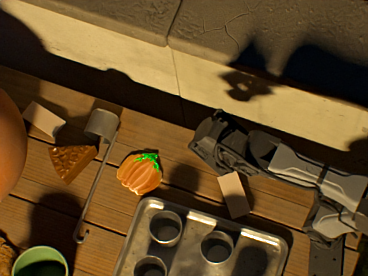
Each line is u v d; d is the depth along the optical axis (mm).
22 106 2454
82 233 2344
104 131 2355
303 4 2143
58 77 2723
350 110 2177
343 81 2083
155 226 2288
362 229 1944
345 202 1897
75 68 2601
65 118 2437
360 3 2135
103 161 2375
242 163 1954
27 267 2272
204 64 2240
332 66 2095
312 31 2123
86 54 2472
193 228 2328
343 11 2132
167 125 2414
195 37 2136
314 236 2174
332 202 2317
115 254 2323
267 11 2144
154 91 2539
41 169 2400
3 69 2488
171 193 2360
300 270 2284
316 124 2329
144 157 2379
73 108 2444
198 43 2132
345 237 2301
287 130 2438
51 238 2345
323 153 2496
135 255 2317
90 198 2350
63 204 2369
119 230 2341
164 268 2226
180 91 2463
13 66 2780
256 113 2407
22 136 2239
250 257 2298
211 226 2326
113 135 2381
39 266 2316
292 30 2126
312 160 1915
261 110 2376
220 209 2340
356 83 2080
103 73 2556
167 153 2392
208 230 2324
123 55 2383
